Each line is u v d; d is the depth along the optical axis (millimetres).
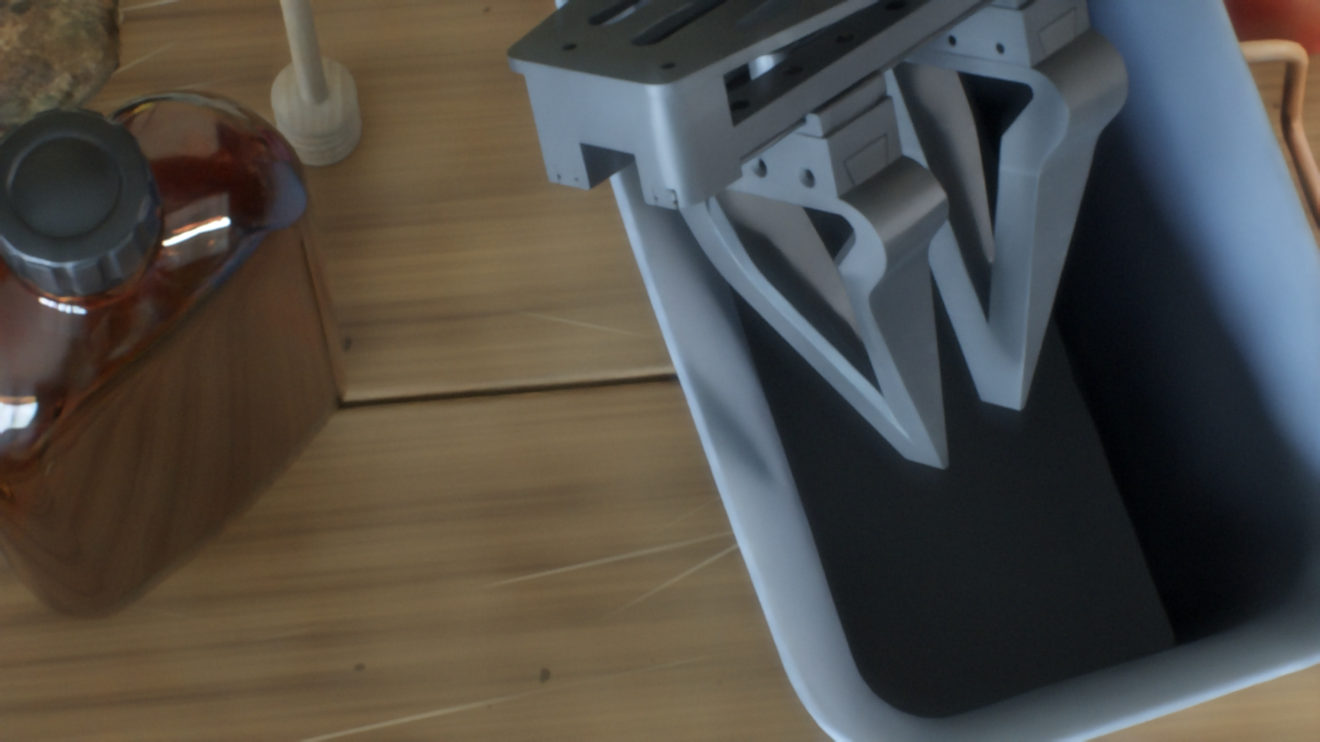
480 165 912
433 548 887
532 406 897
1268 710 882
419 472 892
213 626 881
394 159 912
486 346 900
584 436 895
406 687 879
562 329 902
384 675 879
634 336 902
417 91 916
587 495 892
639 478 893
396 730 876
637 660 882
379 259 905
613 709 878
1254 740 881
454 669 880
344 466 892
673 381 900
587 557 888
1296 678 885
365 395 897
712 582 887
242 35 919
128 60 916
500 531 889
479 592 885
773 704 880
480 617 883
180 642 880
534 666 881
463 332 901
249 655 880
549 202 910
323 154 903
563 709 878
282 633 881
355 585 884
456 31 921
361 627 882
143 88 915
